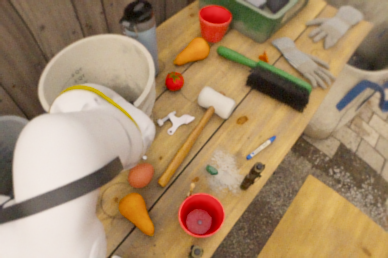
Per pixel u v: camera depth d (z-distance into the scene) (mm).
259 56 850
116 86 738
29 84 687
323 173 1633
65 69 603
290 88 762
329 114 1403
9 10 527
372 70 1614
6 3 520
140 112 412
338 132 1718
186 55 815
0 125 527
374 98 1826
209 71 843
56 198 197
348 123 1741
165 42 874
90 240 233
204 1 858
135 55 602
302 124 800
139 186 693
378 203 1592
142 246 687
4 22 530
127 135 300
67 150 195
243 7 776
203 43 795
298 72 857
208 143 773
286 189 1591
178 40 878
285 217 1539
